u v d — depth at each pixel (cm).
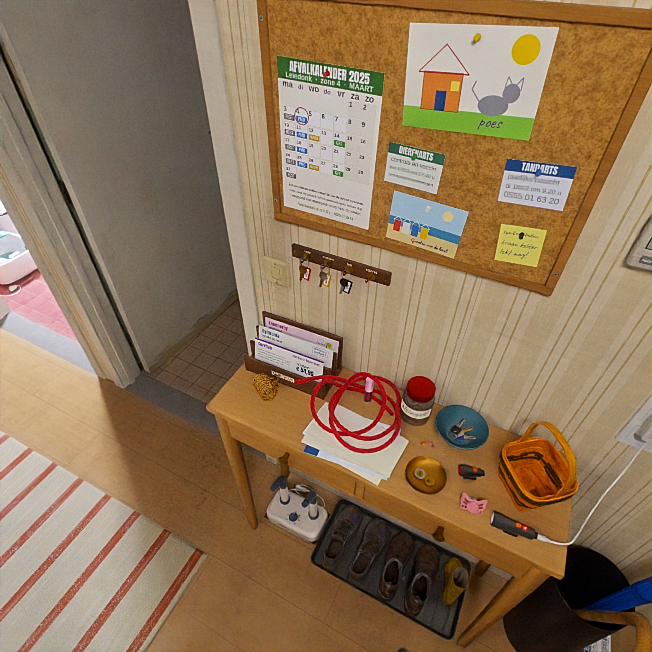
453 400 115.2
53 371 230.2
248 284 122.8
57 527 171.6
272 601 154.3
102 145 160.6
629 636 136.3
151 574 159.8
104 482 185.8
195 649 144.0
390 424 111.9
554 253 77.5
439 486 98.9
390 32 67.9
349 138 81.8
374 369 122.3
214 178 217.6
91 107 152.1
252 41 80.1
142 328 211.3
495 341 96.9
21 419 208.3
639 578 125.6
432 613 151.8
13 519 173.6
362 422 110.5
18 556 163.7
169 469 190.4
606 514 115.2
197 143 199.9
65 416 209.8
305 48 75.4
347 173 86.6
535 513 95.6
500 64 63.9
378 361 119.4
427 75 69.2
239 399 117.2
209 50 83.9
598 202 70.2
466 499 97.8
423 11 64.3
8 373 228.9
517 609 139.5
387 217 88.7
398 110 74.7
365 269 99.8
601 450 102.3
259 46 80.1
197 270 231.1
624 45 56.5
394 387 119.3
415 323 104.5
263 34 76.7
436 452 106.2
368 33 69.4
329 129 82.6
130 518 174.4
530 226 76.5
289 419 112.7
